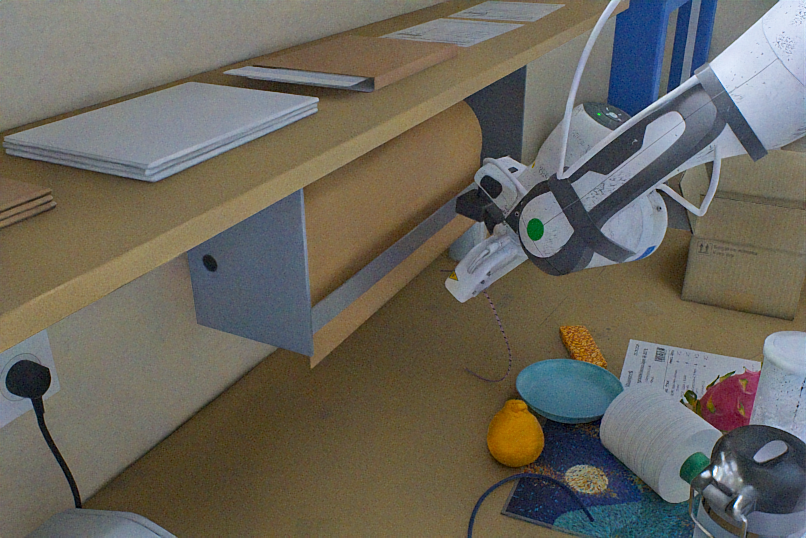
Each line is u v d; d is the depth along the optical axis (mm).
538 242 817
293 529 892
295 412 1090
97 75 833
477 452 1010
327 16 1192
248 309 818
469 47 1069
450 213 1105
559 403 1092
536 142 2252
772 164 1475
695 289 1353
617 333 1274
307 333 793
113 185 586
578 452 1004
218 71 943
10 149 652
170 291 1001
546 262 824
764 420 781
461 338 1264
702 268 1333
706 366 1185
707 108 696
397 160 1018
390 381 1156
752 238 1271
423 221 1033
